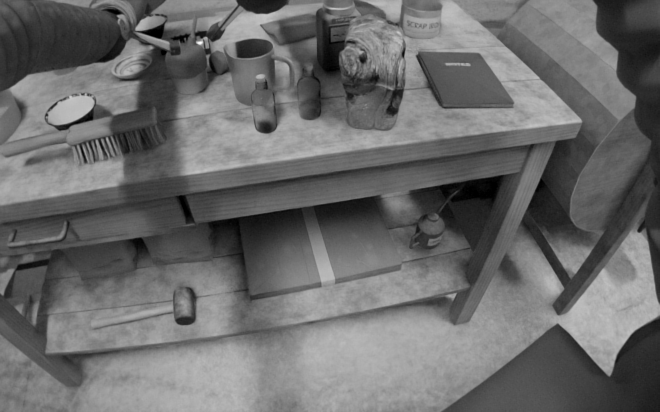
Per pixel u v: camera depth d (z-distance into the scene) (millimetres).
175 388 1200
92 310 1131
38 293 1363
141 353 1278
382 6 1129
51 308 1120
